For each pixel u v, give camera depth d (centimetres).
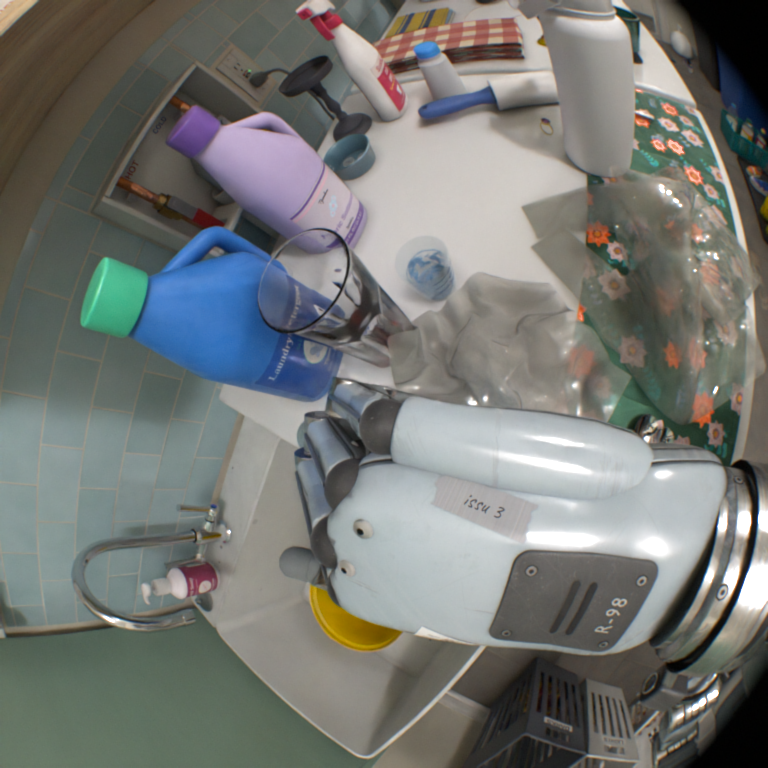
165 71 31.0
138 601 59.6
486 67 31.1
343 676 58.1
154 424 53.9
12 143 16.9
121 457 50.2
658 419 17.5
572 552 5.2
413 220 36.5
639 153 17.5
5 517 34.1
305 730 42.7
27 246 29.2
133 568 57.0
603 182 21.5
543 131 25.7
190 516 66.0
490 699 81.1
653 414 17.9
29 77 10.0
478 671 89.5
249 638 63.7
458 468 7.2
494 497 6.6
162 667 47.8
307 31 42.8
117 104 29.2
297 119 52.8
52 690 27.1
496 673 84.7
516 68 27.8
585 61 9.7
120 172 29.2
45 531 40.5
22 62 7.1
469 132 32.6
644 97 14.2
